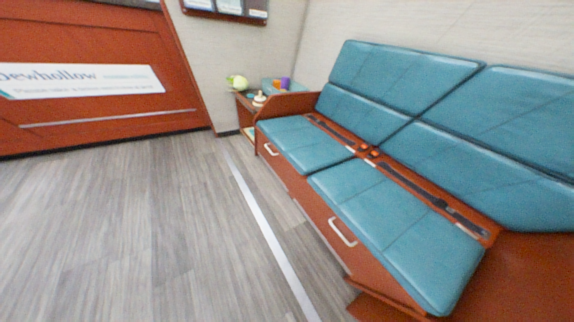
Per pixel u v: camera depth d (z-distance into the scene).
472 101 0.391
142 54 0.719
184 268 0.607
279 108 0.807
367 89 0.608
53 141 0.868
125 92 0.816
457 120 0.428
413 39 0.471
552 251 0.331
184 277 0.586
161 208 0.778
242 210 0.819
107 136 0.977
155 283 0.564
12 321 0.465
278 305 0.557
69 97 0.739
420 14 0.438
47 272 0.554
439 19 0.413
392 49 0.490
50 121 0.788
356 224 0.419
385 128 0.606
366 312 0.506
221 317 0.519
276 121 0.806
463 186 0.475
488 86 0.362
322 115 0.936
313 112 0.980
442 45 0.427
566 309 0.237
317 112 0.964
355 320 0.550
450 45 0.415
